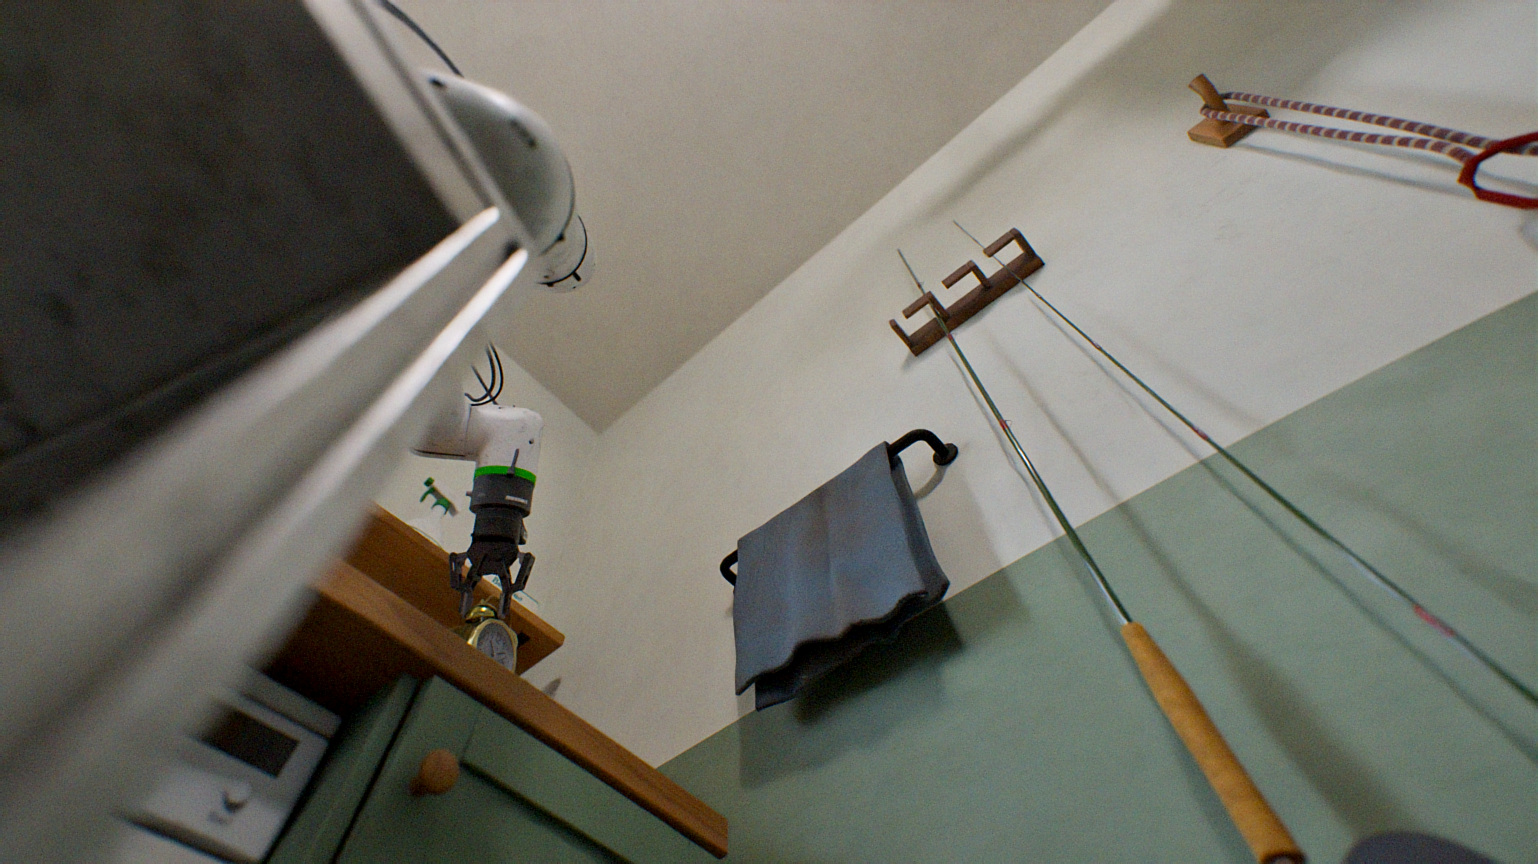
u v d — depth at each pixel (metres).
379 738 0.601
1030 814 0.631
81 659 0.129
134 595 0.133
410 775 0.580
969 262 1.232
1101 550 0.755
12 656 0.116
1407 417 0.649
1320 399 0.710
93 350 0.387
